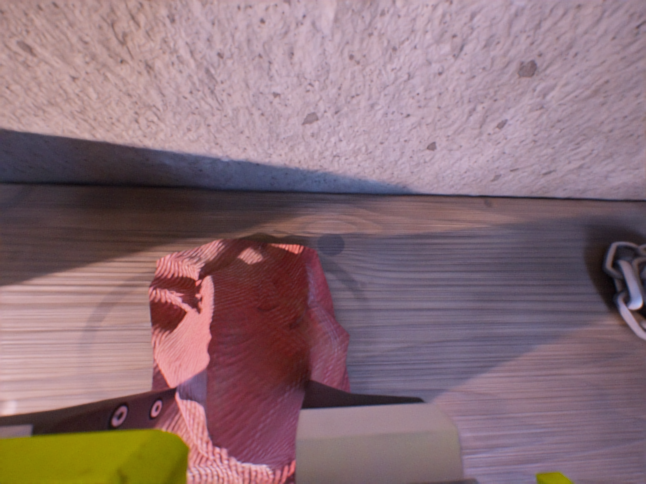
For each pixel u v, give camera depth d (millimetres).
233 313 112
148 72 97
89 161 150
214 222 167
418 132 131
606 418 143
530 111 119
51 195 164
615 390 149
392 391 138
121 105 112
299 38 86
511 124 127
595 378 150
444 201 190
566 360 153
